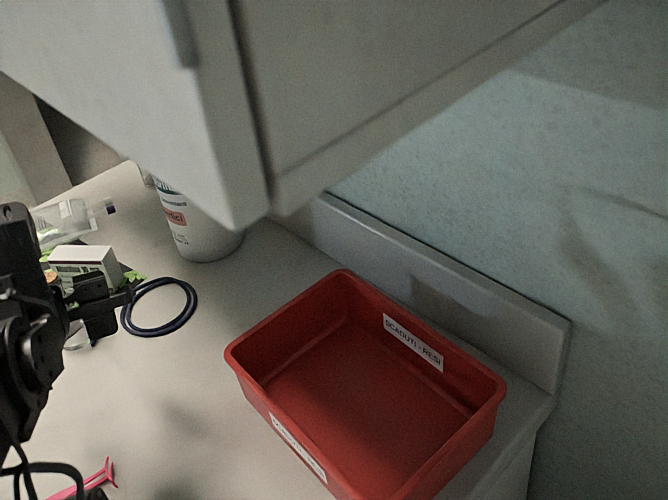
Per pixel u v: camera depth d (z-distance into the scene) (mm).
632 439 585
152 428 643
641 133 429
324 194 779
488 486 567
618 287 510
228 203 213
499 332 625
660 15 383
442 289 664
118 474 605
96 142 3259
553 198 516
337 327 718
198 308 779
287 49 202
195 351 722
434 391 631
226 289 801
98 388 696
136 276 843
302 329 685
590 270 524
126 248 900
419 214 666
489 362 655
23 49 318
